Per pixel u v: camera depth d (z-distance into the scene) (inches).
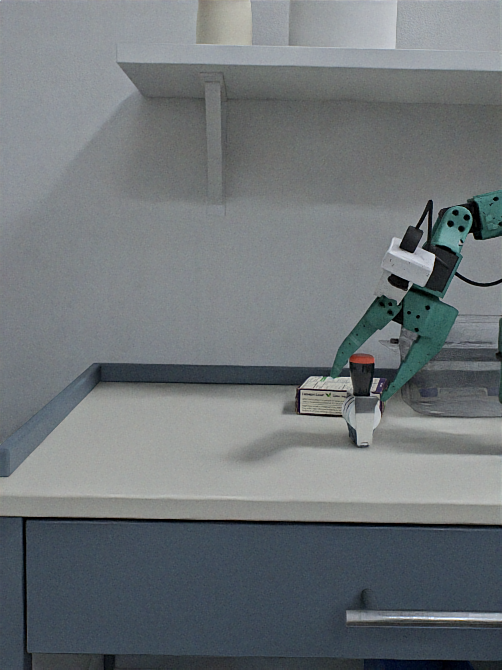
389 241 42.19
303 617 24.39
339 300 42.53
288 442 30.05
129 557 24.13
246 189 41.82
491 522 24.02
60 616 24.33
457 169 41.79
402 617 22.64
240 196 41.86
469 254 42.30
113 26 40.83
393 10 36.00
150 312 42.52
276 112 41.38
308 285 42.42
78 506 23.86
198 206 41.90
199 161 41.64
